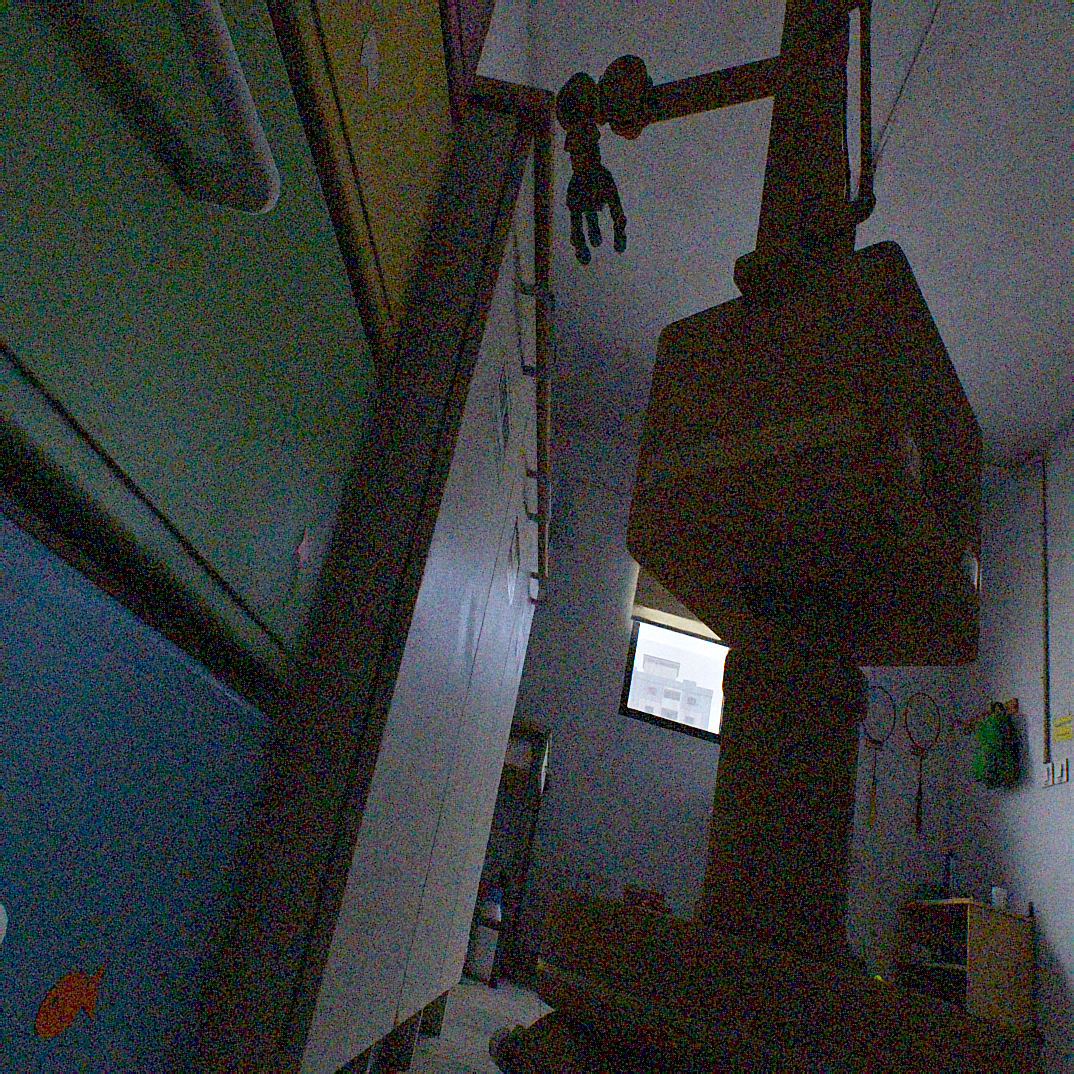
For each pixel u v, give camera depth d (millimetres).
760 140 3031
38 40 220
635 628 4739
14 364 234
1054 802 3421
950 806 4328
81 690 288
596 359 4474
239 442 375
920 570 801
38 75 222
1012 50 2514
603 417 4949
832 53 1218
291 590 470
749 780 829
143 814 347
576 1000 695
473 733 1132
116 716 313
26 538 253
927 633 900
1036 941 3378
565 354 4516
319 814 571
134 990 365
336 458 507
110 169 256
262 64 336
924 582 814
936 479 845
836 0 1209
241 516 390
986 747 3796
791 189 923
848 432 775
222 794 424
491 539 979
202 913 424
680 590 995
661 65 2889
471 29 639
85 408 264
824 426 798
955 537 886
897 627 909
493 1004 2345
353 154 449
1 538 241
